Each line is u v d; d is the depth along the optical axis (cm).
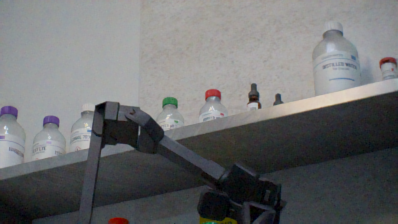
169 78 231.7
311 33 218.5
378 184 192.8
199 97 224.7
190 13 238.7
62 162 205.5
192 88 226.9
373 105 180.6
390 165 193.6
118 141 179.4
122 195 217.1
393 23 209.5
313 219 195.8
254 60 222.4
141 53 239.9
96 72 244.0
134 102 233.3
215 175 169.8
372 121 185.8
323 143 193.9
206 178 171.3
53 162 206.7
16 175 210.0
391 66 188.0
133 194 216.6
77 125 238.3
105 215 221.0
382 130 188.7
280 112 185.6
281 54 219.6
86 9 256.8
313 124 187.3
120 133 176.6
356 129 188.6
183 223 209.5
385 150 195.7
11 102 253.1
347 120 185.6
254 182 159.0
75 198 219.1
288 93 213.5
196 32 234.8
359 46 210.7
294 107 184.7
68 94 244.9
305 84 212.6
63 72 249.5
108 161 202.8
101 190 215.1
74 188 214.6
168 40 237.8
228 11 233.2
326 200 196.5
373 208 190.9
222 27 231.6
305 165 202.7
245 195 168.4
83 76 245.4
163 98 229.6
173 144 173.1
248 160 201.0
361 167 196.4
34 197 219.1
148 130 172.0
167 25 240.3
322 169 200.4
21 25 265.9
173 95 228.6
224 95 221.5
